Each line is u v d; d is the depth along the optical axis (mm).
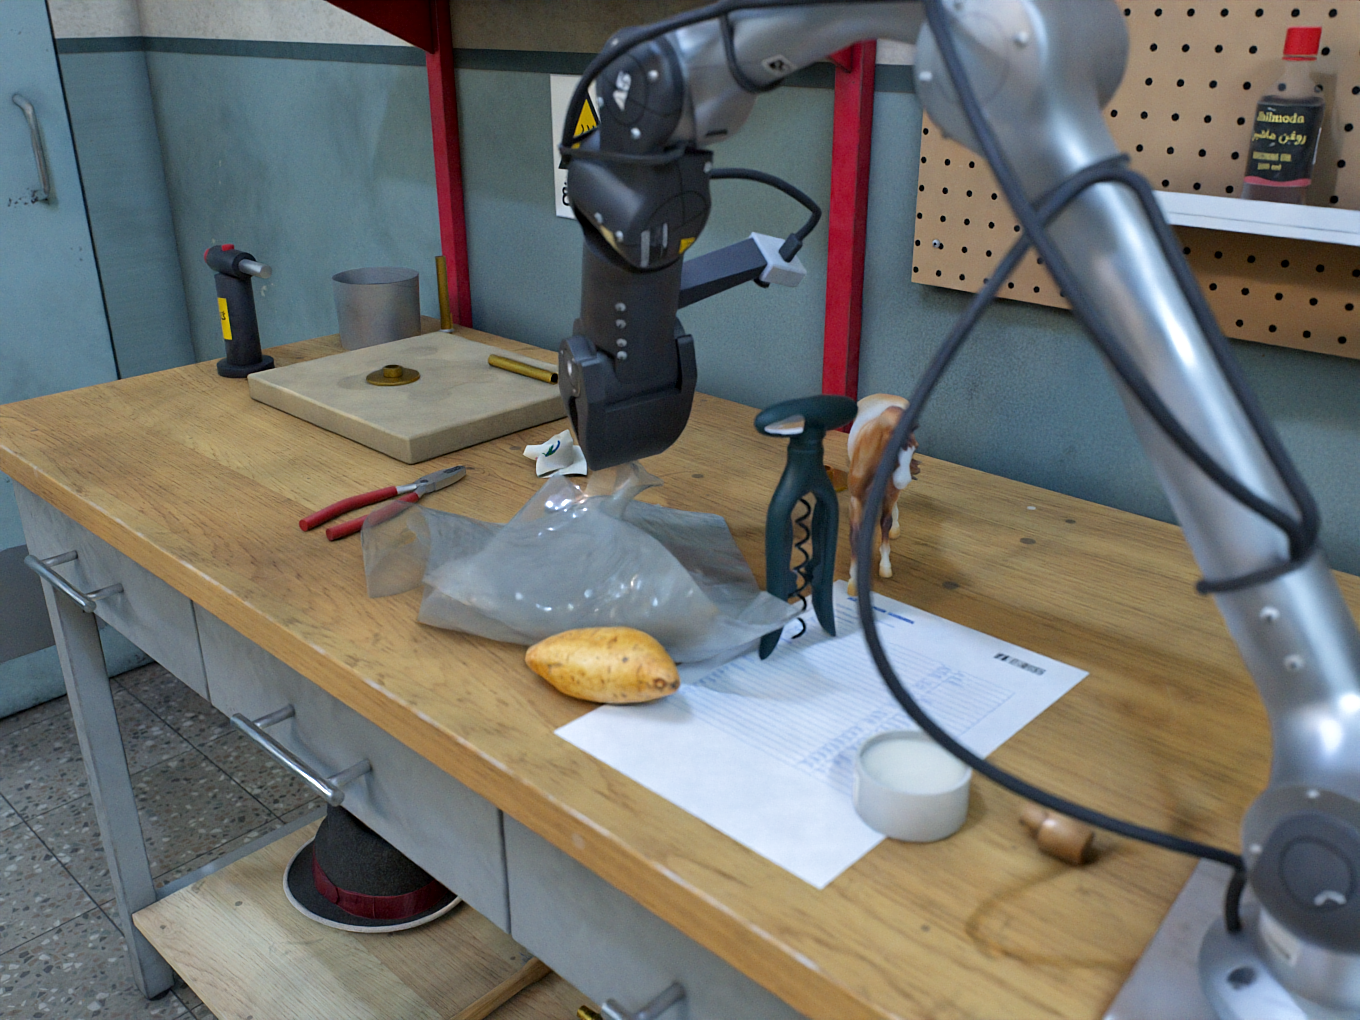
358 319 1556
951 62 474
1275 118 849
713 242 1358
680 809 686
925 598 924
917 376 1219
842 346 1246
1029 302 1110
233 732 2284
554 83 1460
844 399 793
